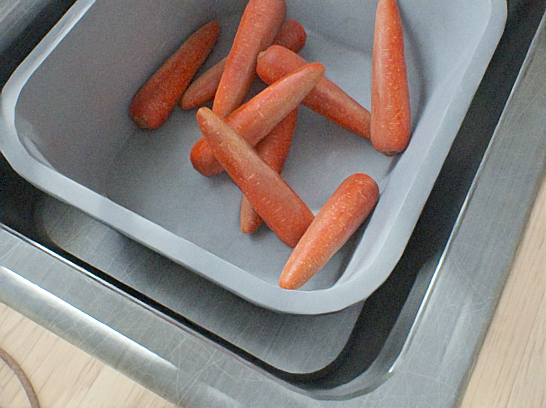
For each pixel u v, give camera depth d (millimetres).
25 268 315
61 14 443
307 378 454
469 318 305
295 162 533
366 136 527
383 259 343
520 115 362
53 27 415
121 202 513
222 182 523
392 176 489
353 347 458
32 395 285
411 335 305
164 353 297
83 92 457
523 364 299
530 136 355
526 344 304
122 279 488
